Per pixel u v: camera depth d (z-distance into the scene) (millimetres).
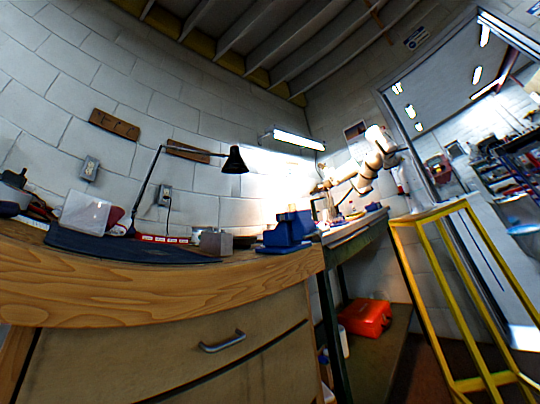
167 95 1337
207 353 120
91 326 95
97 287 136
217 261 285
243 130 1542
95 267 156
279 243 378
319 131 2038
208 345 130
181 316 149
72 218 372
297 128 2048
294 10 1795
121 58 1288
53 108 781
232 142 1384
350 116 1805
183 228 744
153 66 1431
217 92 1675
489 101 3250
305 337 170
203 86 1621
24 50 833
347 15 1674
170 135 1133
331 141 1829
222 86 1769
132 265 197
